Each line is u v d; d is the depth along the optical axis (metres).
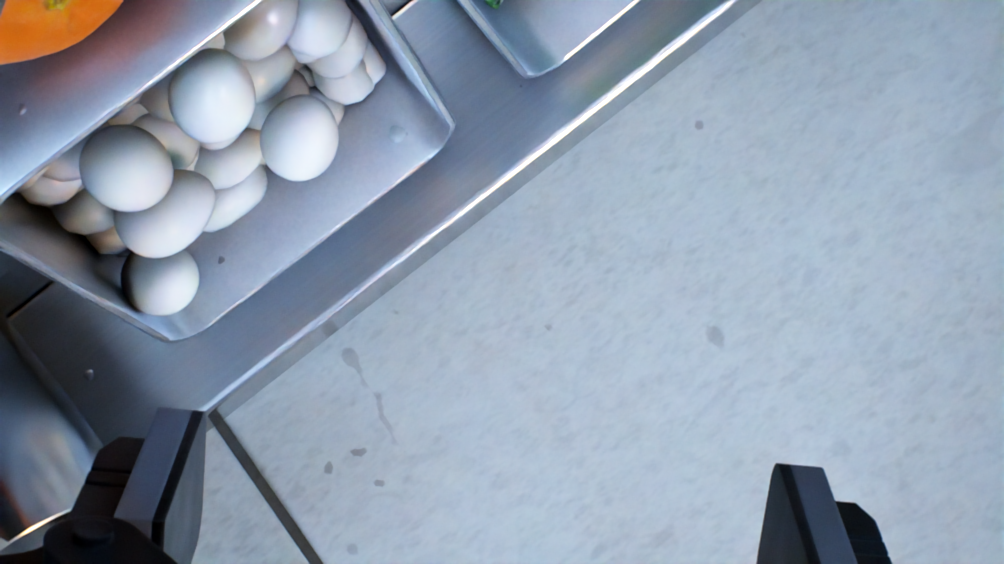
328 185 0.577
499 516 0.589
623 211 0.602
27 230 0.484
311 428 0.608
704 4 0.583
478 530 0.589
